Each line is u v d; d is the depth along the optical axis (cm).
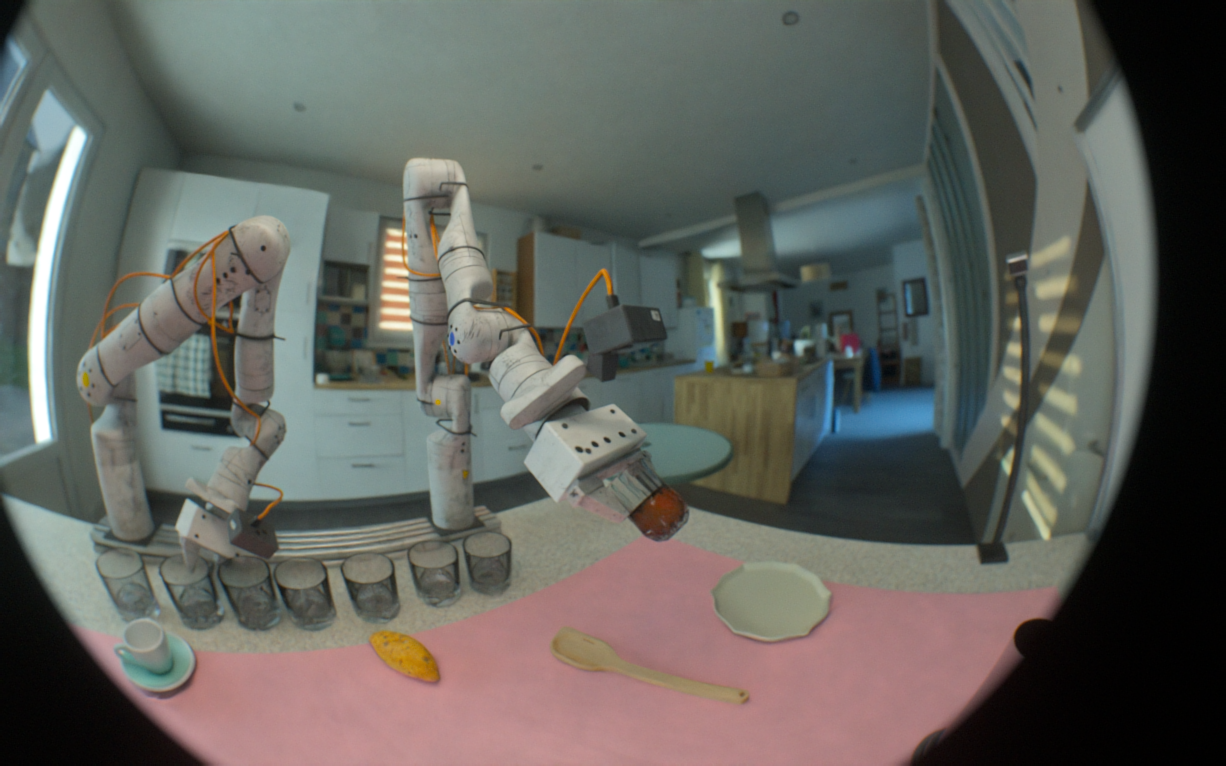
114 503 15.7
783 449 181.0
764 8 101.9
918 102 122.8
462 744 12.4
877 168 212.2
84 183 57.1
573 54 144.7
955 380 155.9
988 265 84.7
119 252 97.5
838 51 112.2
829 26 99.7
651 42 133.8
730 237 446.1
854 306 693.2
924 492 113.4
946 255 174.7
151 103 99.8
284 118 163.7
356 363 234.0
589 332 29.2
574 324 337.3
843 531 117.3
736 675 19.8
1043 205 32.1
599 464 27.6
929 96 113.7
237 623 17.8
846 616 22.1
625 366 346.6
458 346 40.8
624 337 26.7
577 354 378.0
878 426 255.2
